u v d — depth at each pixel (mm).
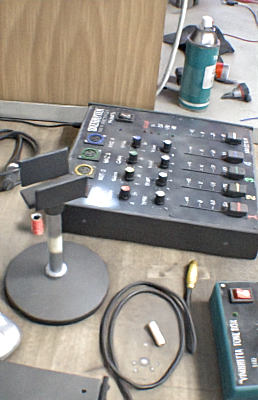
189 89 846
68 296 527
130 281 571
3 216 638
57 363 480
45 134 787
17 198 666
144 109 769
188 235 593
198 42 786
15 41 779
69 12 738
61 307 518
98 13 736
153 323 516
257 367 442
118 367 478
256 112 894
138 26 747
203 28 790
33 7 735
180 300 544
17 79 830
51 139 777
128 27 750
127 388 464
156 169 658
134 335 514
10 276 548
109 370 479
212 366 488
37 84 835
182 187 633
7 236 611
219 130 744
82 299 529
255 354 454
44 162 462
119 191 618
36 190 420
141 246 615
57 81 828
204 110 876
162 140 711
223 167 672
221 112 881
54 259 521
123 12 732
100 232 613
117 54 785
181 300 543
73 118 874
